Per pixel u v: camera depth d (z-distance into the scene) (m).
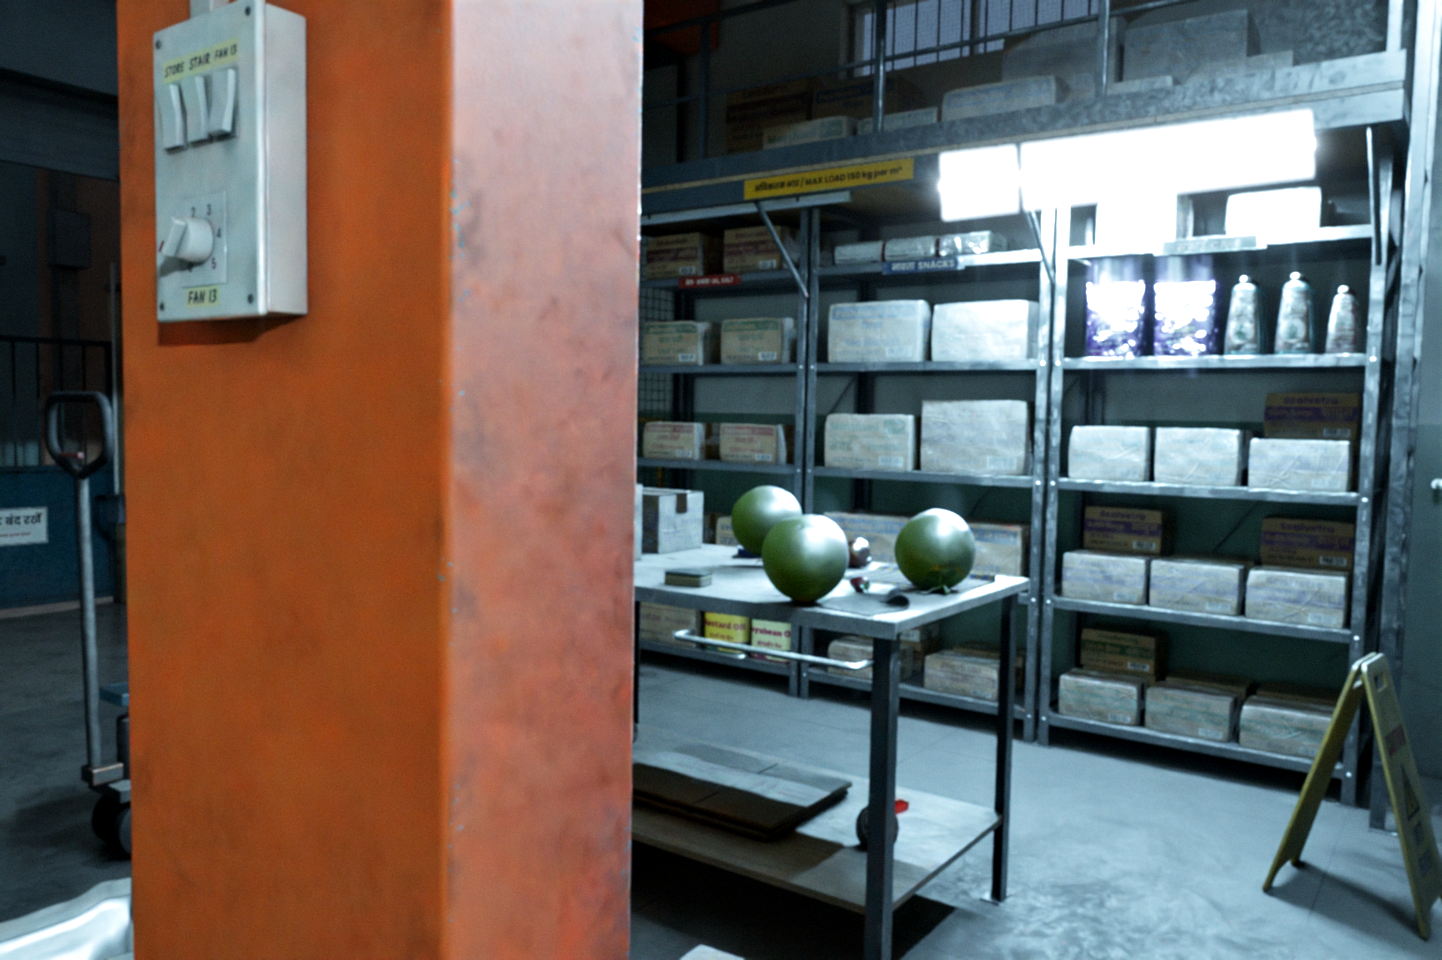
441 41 0.696
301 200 0.783
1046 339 3.820
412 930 0.752
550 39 0.766
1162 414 4.093
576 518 0.815
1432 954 2.405
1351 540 3.529
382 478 0.751
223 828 0.896
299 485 0.810
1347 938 2.472
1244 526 3.941
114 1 3.825
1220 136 3.068
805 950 2.368
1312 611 3.395
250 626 0.859
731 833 2.467
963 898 2.641
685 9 5.003
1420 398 3.606
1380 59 2.832
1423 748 3.642
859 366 4.270
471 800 0.744
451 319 0.708
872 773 2.085
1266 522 3.682
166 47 0.817
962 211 4.364
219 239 0.782
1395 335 3.640
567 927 0.831
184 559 0.915
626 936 0.891
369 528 0.762
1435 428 3.585
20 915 2.460
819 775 2.741
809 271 4.411
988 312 3.992
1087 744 3.928
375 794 0.771
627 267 0.847
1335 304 3.344
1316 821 3.203
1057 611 4.363
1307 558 3.609
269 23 0.756
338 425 0.778
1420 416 3.608
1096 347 3.779
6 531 5.840
